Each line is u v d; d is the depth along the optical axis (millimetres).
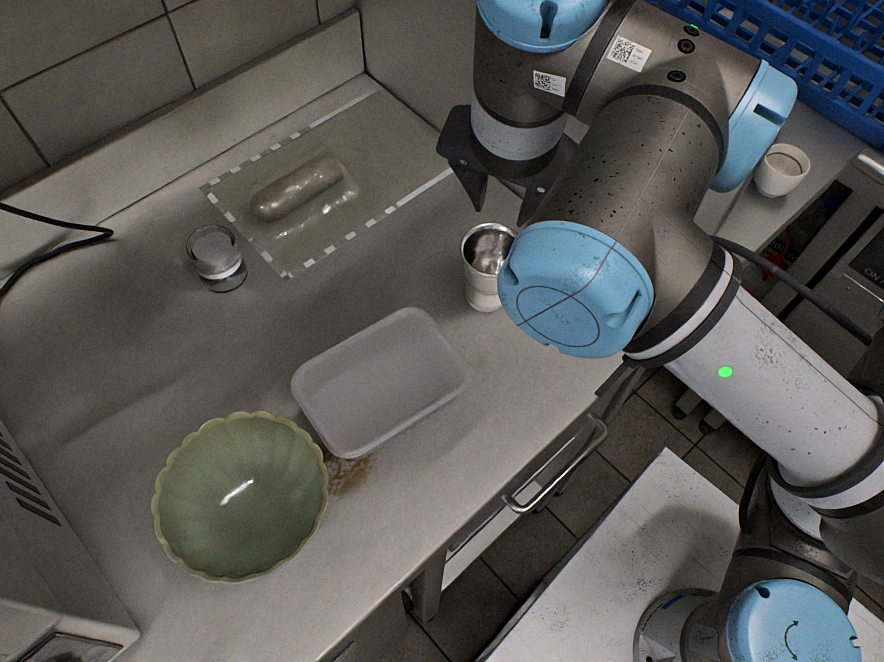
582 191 270
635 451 1681
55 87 724
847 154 960
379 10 894
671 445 1692
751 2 976
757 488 574
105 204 846
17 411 732
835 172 943
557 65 325
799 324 1220
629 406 1741
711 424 1658
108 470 703
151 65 786
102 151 793
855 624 672
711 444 1697
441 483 707
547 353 787
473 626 1471
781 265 1387
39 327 783
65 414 732
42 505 617
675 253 268
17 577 451
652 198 269
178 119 837
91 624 521
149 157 845
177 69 813
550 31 308
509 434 736
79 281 816
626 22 313
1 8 639
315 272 833
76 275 820
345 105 975
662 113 289
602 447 1684
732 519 720
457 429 737
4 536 483
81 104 758
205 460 646
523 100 363
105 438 720
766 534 535
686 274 268
